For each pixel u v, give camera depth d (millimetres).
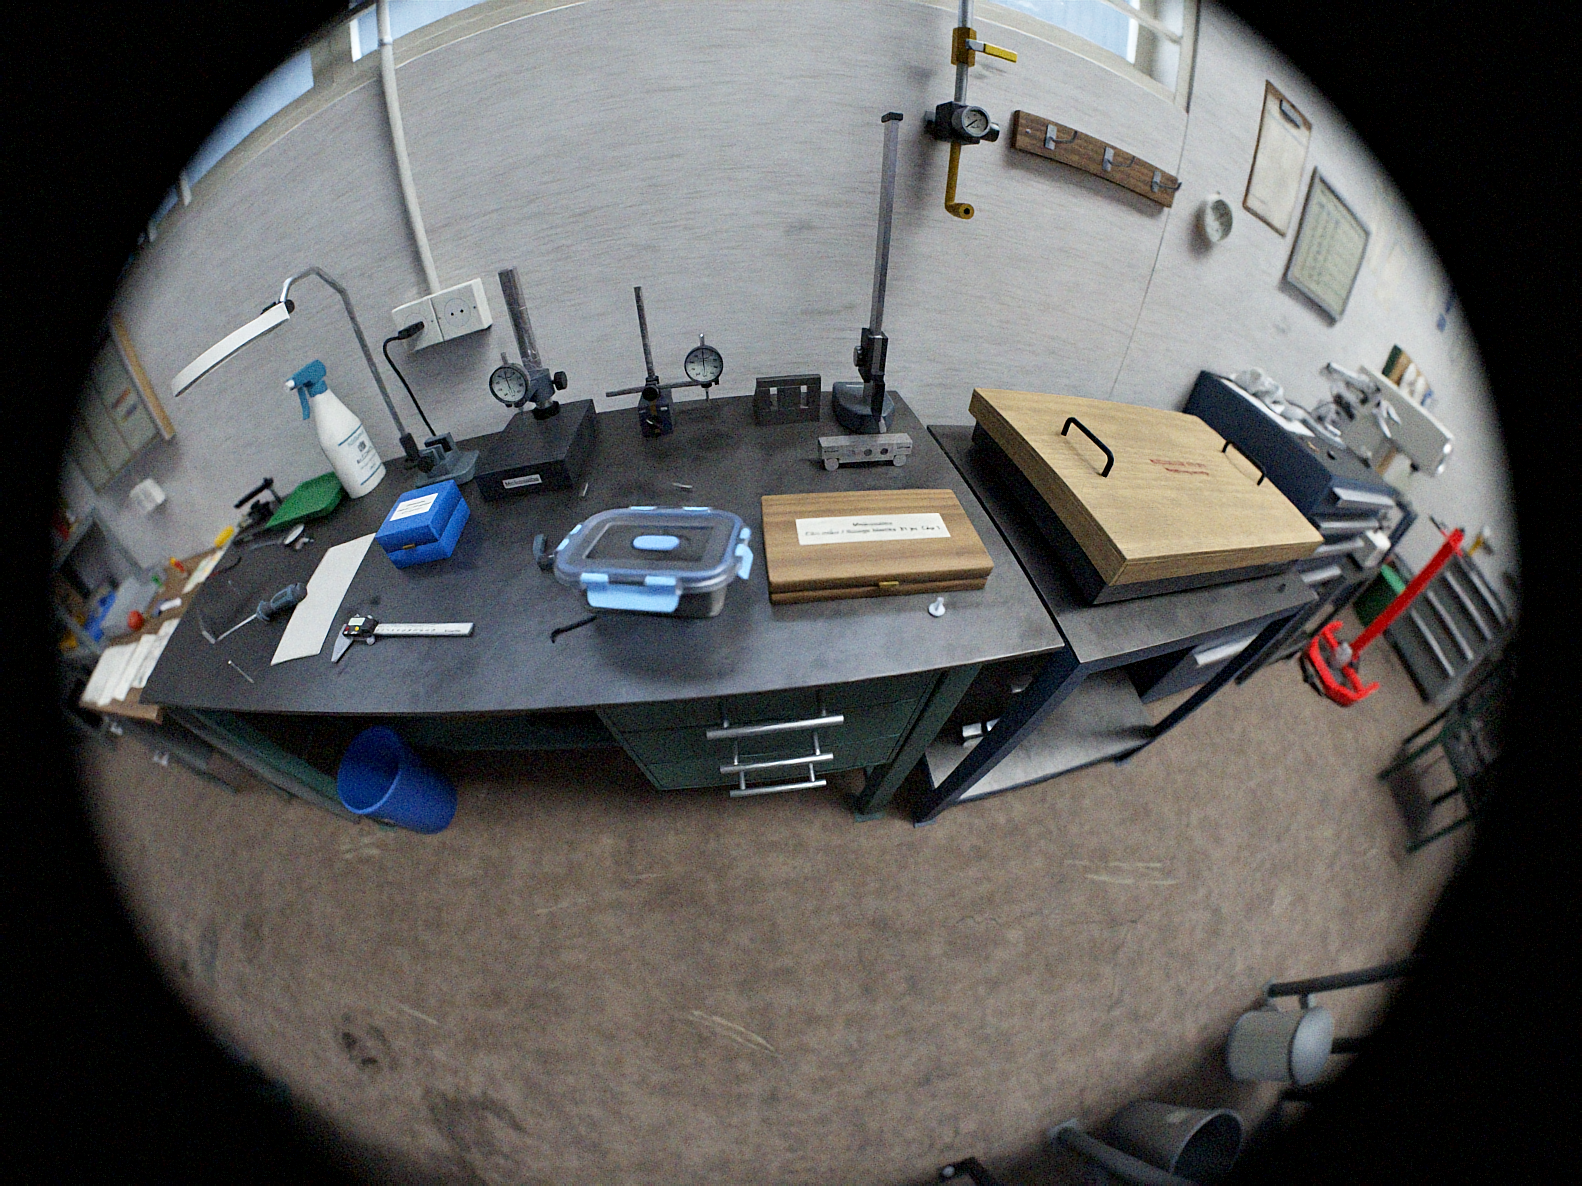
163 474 467
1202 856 883
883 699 554
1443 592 849
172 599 545
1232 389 691
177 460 471
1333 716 1086
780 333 696
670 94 374
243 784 913
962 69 330
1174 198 463
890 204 434
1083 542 489
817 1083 642
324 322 465
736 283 620
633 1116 561
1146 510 478
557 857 984
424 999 658
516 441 599
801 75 371
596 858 993
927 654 411
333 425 522
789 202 527
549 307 590
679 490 577
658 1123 556
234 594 463
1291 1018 356
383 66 188
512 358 639
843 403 674
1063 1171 380
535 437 602
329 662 388
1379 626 962
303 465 647
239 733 511
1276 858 802
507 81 297
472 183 402
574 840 1019
